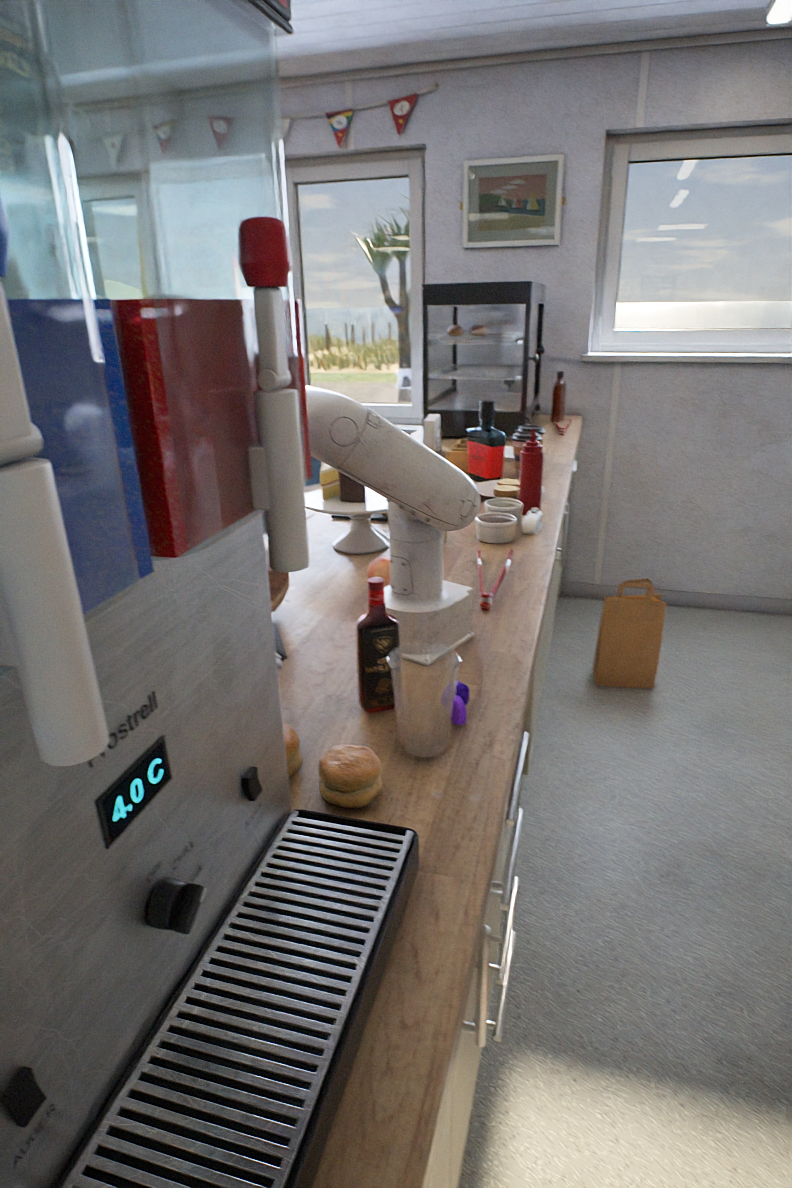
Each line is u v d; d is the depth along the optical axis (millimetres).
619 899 1760
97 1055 407
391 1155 429
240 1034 494
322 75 2971
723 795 2121
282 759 642
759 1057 1376
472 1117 1288
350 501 1460
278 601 1167
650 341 3121
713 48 2600
